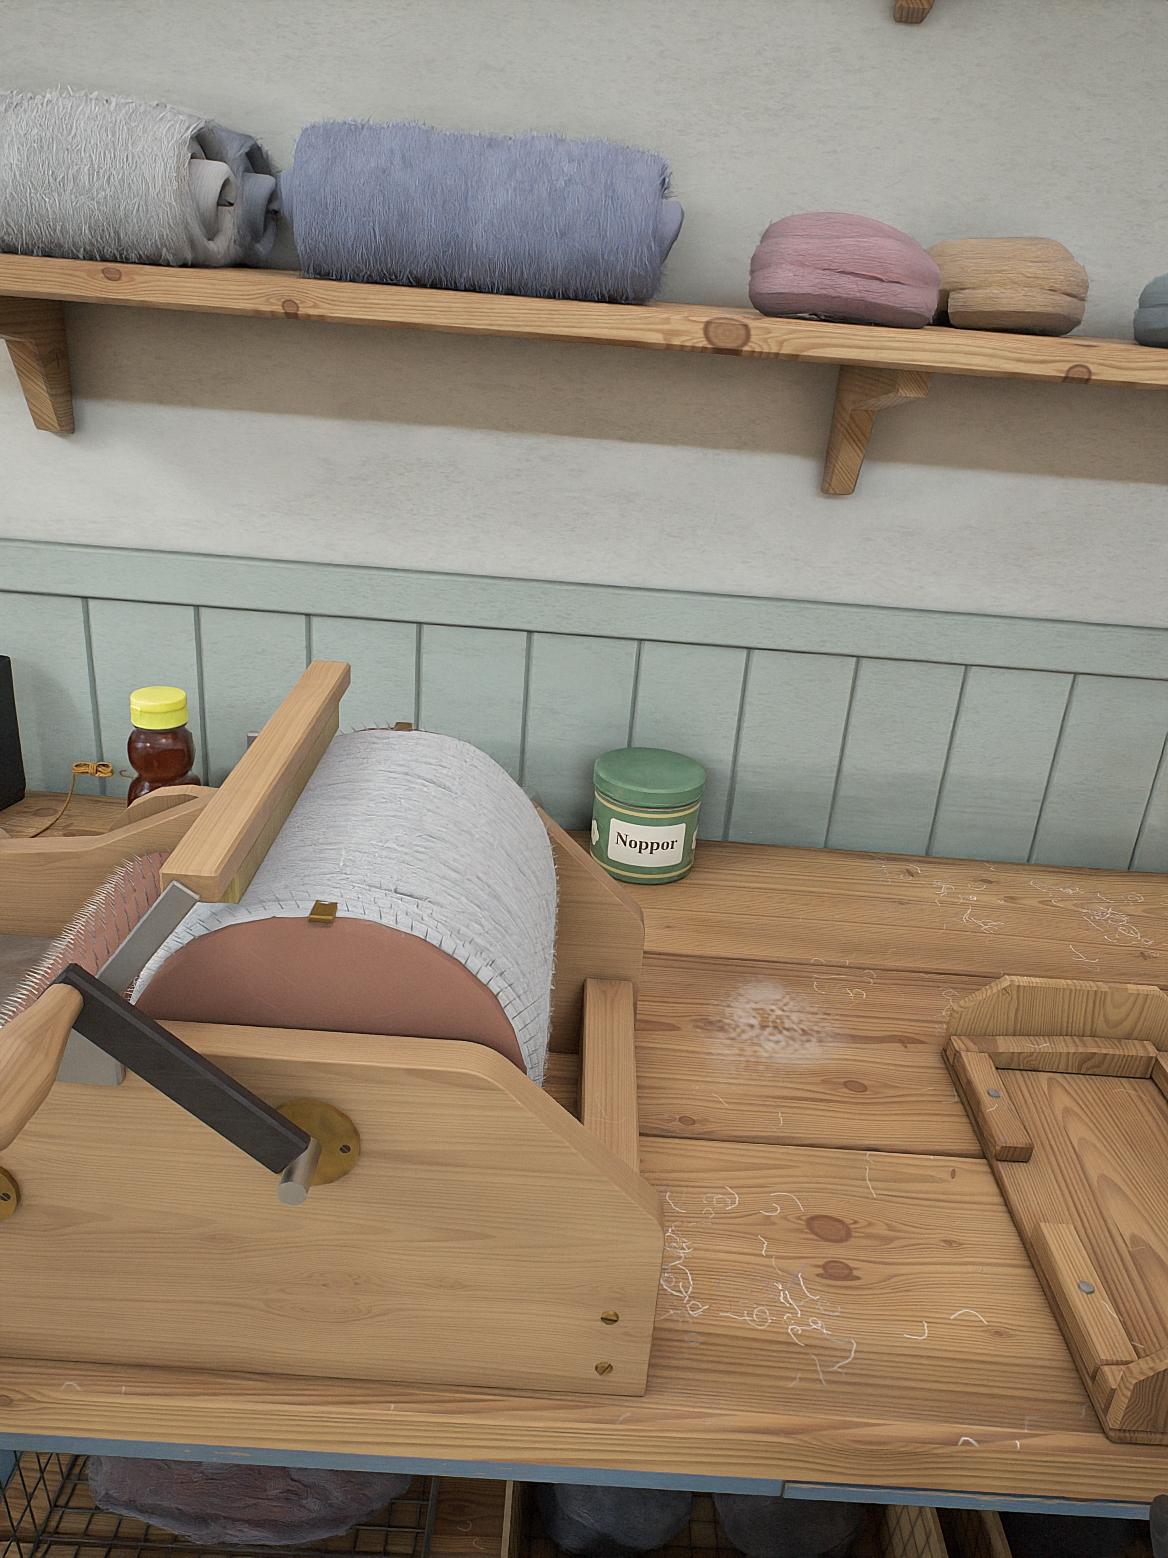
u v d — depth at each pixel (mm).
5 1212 492
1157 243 887
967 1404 546
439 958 478
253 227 824
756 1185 667
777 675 1024
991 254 787
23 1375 522
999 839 1085
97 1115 475
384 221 692
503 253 698
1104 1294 584
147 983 497
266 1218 496
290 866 503
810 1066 773
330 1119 471
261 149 838
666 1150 688
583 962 737
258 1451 651
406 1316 517
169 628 1012
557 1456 530
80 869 714
